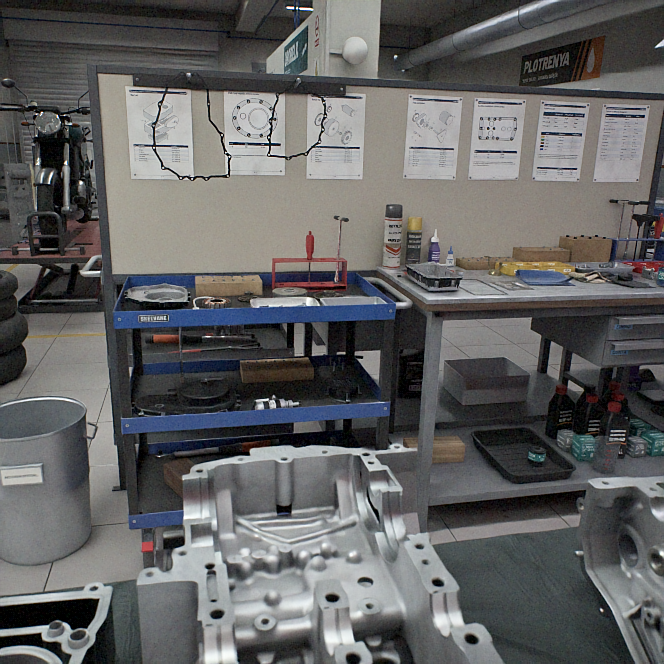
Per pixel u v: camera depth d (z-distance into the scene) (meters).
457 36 8.383
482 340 4.539
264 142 2.220
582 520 0.578
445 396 3.048
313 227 2.347
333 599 0.416
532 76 7.761
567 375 3.410
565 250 2.460
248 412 1.929
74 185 5.154
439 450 2.384
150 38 9.726
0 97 9.777
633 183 2.582
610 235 2.627
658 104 2.506
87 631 0.450
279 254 2.348
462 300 1.939
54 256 4.533
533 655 0.547
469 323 4.972
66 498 2.017
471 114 2.354
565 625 0.583
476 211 2.468
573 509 2.428
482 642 0.377
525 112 2.397
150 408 1.977
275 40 10.360
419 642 0.438
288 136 2.235
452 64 10.061
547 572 0.655
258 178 2.253
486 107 2.357
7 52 9.628
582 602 0.613
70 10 9.649
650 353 2.186
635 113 2.493
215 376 2.328
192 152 2.178
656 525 0.538
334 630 0.398
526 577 0.647
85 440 2.079
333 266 2.407
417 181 2.383
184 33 9.807
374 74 3.892
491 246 2.525
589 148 2.496
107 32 9.578
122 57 9.965
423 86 2.281
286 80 2.170
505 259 2.432
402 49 10.871
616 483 0.566
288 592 0.499
